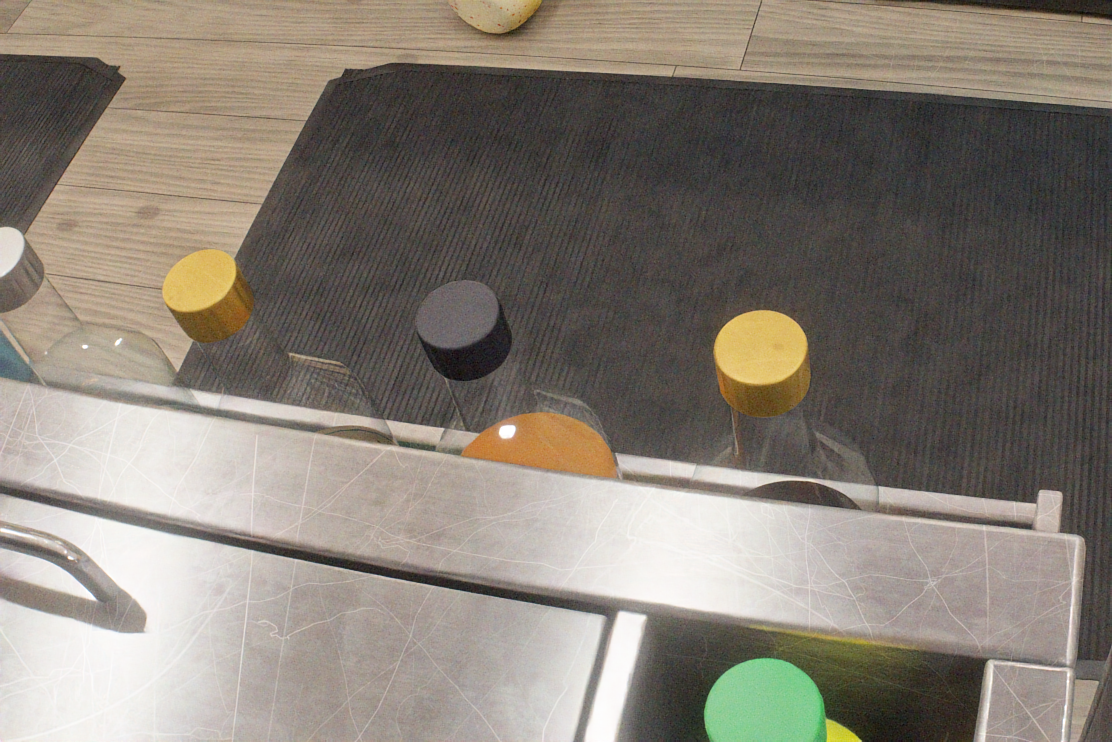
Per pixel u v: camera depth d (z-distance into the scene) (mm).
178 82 1786
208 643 439
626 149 1644
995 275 1493
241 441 491
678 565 453
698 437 1377
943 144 1625
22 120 1754
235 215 1613
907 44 1748
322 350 1467
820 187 1590
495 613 445
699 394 1410
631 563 454
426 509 470
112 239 1599
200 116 1736
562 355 1450
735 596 445
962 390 1399
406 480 478
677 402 1406
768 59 1741
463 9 1763
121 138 1720
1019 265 1501
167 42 1846
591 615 444
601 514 467
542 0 1844
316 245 1568
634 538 460
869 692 469
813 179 1597
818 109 1672
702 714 518
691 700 507
